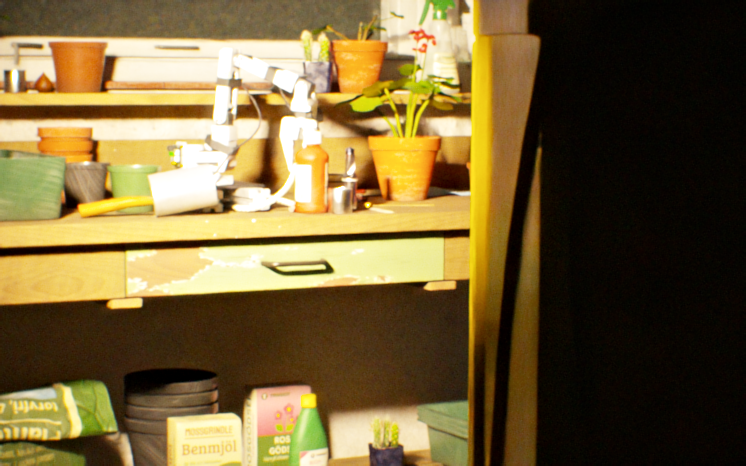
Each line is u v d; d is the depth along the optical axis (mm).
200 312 3823
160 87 3714
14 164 3036
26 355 3653
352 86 3814
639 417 2274
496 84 2541
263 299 3890
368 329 4017
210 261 3162
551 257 2224
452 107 3678
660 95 2227
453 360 4128
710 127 2235
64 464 3338
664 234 2248
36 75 3698
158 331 3782
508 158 2393
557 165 2211
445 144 4041
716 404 2276
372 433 3790
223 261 3174
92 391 3380
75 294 3054
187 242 3139
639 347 2263
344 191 3257
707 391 2274
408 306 4060
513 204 2352
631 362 2265
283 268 3230
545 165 2211
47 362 3675
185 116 3768
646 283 2254
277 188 3857
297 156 3273
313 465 3423
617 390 2269
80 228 3007
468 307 4134
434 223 3325
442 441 3892
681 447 2281
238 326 3868
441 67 3902
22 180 3048
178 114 3761
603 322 2258
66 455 3345
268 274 3217
